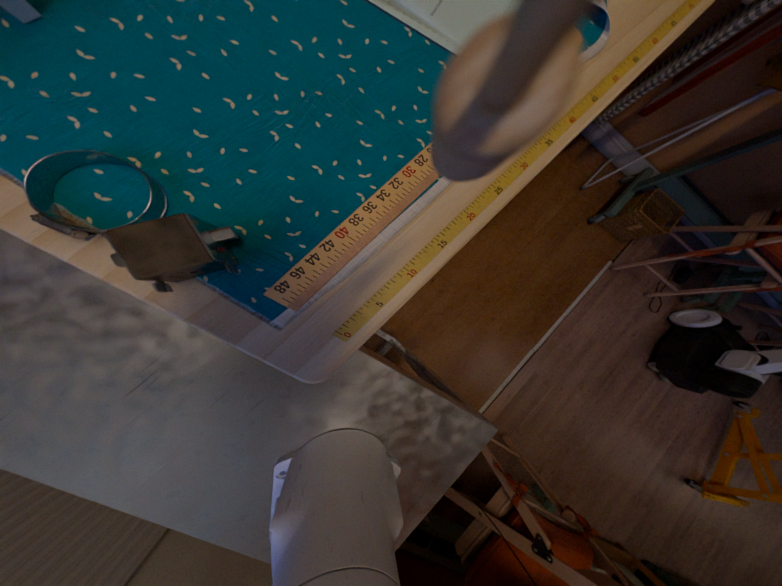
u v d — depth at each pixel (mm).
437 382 484
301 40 164
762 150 1033
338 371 286
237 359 263
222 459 260
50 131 136
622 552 1304
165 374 249
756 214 1020
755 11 611
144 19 145
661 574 1412
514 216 1252
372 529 181
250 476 266
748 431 1488
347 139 171
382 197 171
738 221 1348
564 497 1325
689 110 1043
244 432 265
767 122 957
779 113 922
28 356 225
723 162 1135
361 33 173
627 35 227
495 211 198
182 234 123
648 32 233
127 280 144
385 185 172
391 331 1112
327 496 202
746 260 1301
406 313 1128
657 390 1472
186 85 150
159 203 141
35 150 134
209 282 153
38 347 227
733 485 1624
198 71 151
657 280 1470
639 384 1441
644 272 1447
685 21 244
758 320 1676
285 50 162
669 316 1482
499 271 1234
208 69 152
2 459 221
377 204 171
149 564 574
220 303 154
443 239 187
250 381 266
